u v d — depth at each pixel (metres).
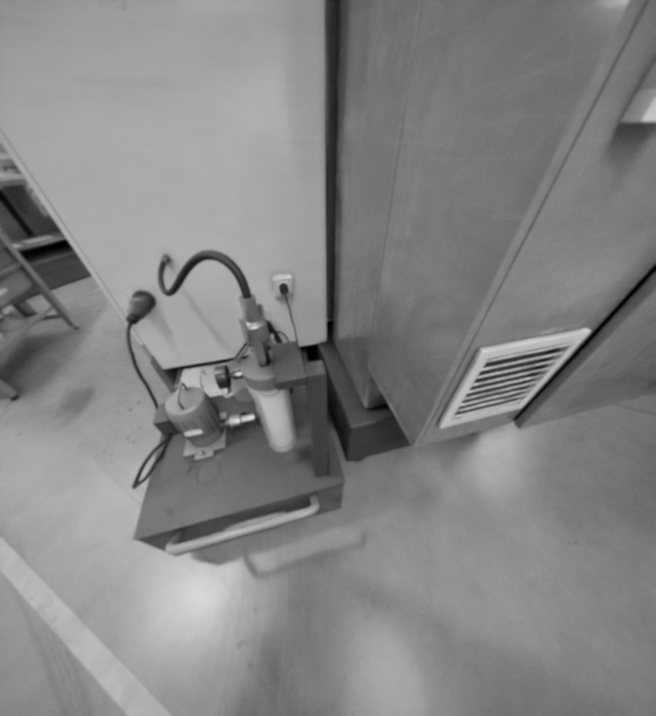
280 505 0.763
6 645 0.749
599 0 0.163
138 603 0.813
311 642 0.745
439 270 0.357
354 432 0.911
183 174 0.707
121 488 1.085
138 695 0.677
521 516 0.985
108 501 1.046
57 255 3.371
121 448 1.227
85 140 0.620
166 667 0.713
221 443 0.864
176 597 0.823
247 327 0.437
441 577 0.851
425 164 0.346
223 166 0.717
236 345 1.143
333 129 0.708
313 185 0.802
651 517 0.976
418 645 0.738
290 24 0.580
